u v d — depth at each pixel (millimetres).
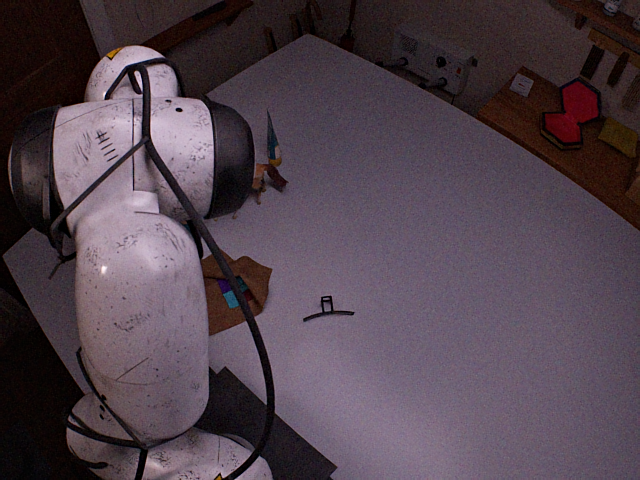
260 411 764
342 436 781
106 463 362
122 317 261
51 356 1719
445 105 1286
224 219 1052
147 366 280
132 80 343
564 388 815
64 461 1463
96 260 256
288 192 1096
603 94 1315
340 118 1245
